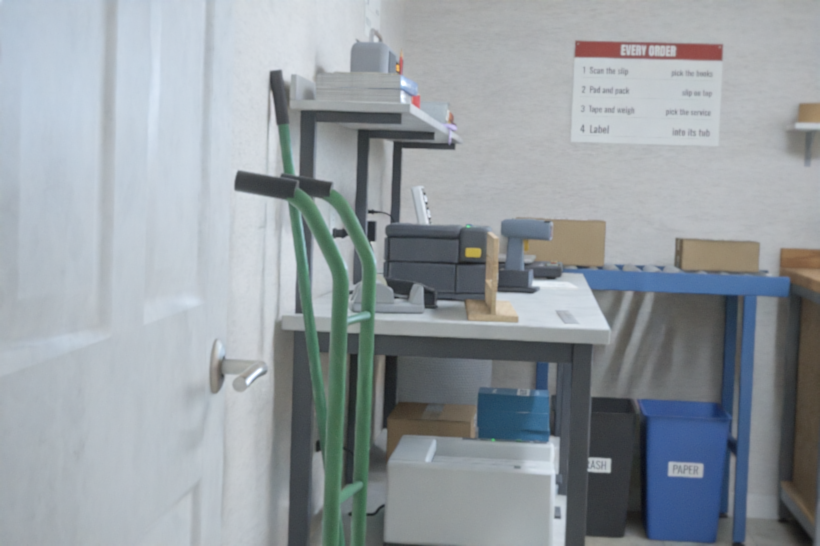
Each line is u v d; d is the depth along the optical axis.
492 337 2.788
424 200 3.869
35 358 1.060
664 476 4.743
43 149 1.064
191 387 1.578
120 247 1.272
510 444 3.372
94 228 1.204
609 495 4.767
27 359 1.043
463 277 3.288
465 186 5.203
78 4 1.134
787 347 5.056
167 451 1.478
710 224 5.130
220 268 1.708
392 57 3.229
